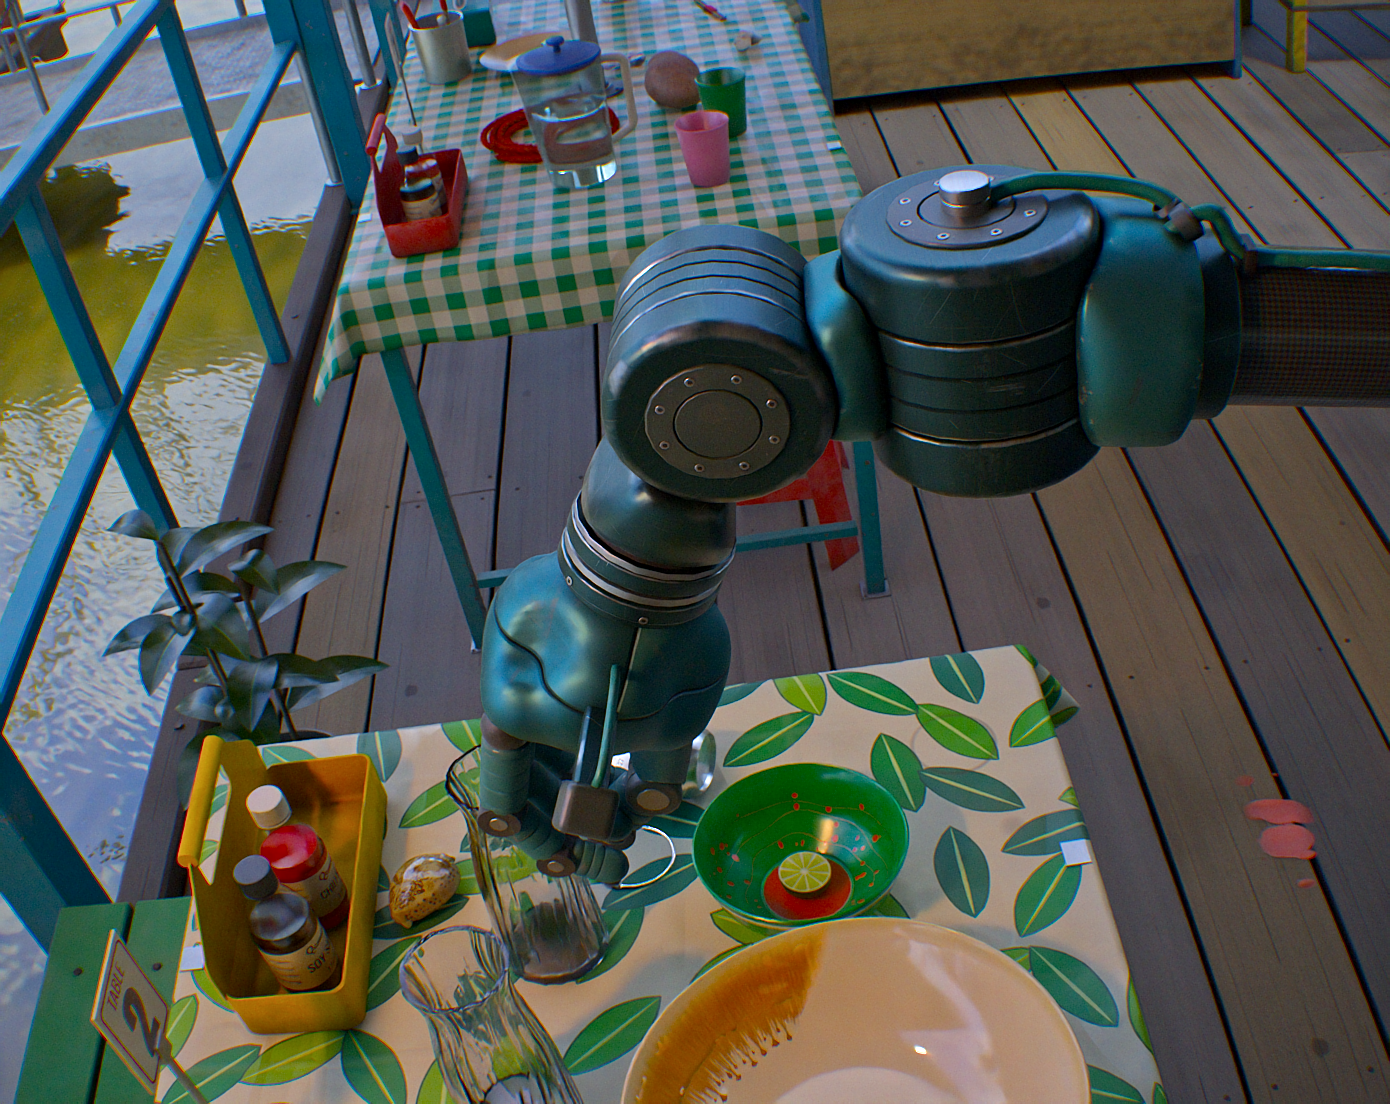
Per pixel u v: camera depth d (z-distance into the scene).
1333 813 1.997
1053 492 2.649
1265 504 2.539
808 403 0.467
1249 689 2.209
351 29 4.531
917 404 0.472
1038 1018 0.942
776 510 2.722
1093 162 3.648
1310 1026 1.743
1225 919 1.897
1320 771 2.060
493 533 2.793
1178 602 2.382
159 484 2.448
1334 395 0.470
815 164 2.142
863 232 0.460
